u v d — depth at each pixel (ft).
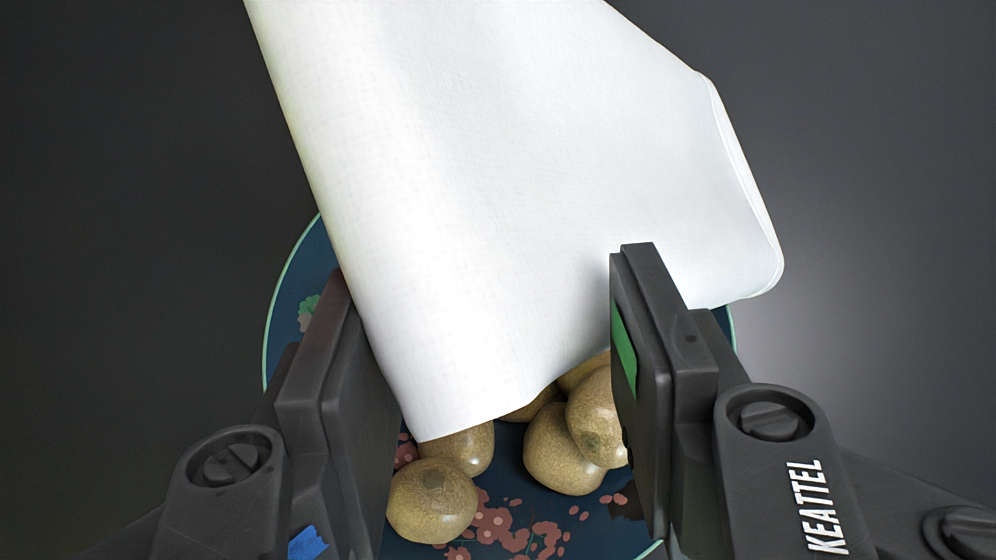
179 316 1.522
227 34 1.580
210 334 1.515
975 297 1.466
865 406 1.452
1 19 1.603
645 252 0.368
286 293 1.253
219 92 1.568
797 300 1.478
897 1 1.533
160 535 0.229
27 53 1.593
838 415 1.452
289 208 1.536
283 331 1.254
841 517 0.213
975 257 1.474
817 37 1.532
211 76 1.572
